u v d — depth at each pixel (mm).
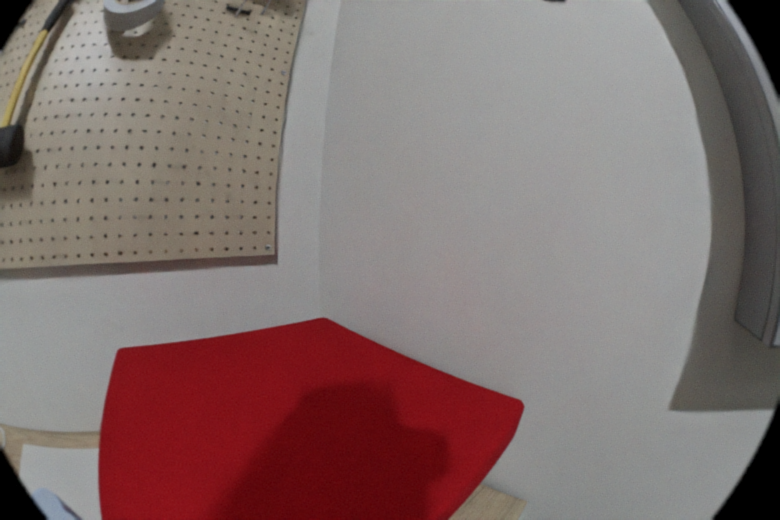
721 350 82
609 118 181
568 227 229
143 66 223
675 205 140
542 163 244
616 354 186
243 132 378
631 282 180
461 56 295
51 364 146
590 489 166
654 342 155
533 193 254
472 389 242
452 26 296
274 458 140
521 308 268
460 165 316
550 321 244
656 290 158
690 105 100
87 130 182
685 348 124
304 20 433
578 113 205
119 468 70
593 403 197
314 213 529
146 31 201
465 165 311
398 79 376
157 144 277
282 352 310
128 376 174
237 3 300
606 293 200
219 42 305
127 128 235
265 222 429
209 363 251
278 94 413
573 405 214
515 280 274
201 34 276
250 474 119
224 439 145
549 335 244
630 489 121
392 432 182
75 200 188
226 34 309
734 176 71
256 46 356
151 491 69
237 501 93
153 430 124
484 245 300
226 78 334
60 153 152
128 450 90
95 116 187
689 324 124
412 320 379
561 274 236
